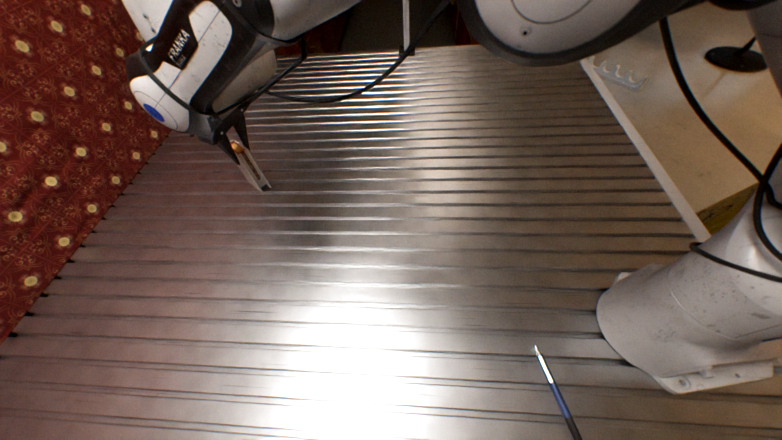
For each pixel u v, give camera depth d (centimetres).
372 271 55.2
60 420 44.4
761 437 37.2
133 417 43.9
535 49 13.5
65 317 55.7
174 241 63.0
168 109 30.9
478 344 46.2
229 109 34.4
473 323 48.2
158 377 46.9
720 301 30.0
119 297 57.3
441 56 103.7
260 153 78.5
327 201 66.5
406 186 67.4
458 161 71.0
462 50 104.3
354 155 75.2
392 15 341.7
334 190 68.4
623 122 75.4
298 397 43.8
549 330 46.7
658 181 62.8
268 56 37.4
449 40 292.5
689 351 35.8
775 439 37.0
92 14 66.7
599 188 62.9
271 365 46.7
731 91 210.8
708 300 31.0
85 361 50.5
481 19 13.5
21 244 54.8
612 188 62.6
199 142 83.6
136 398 45.3
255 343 49.1
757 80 216.1
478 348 45.9
